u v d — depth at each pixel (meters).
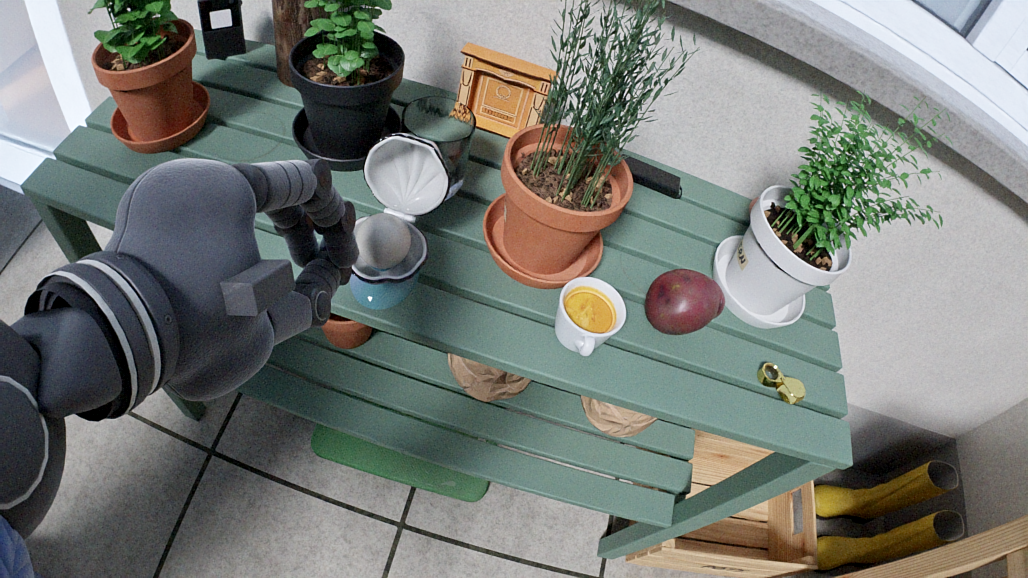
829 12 0.555
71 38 0.741
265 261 0.217
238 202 0.206
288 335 0.281
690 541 1.129
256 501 0.982
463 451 0.793
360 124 0.535
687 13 0.557
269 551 0.933
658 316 0.505
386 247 0.439
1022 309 0.734
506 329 0.506
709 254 0.633
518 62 0.600
